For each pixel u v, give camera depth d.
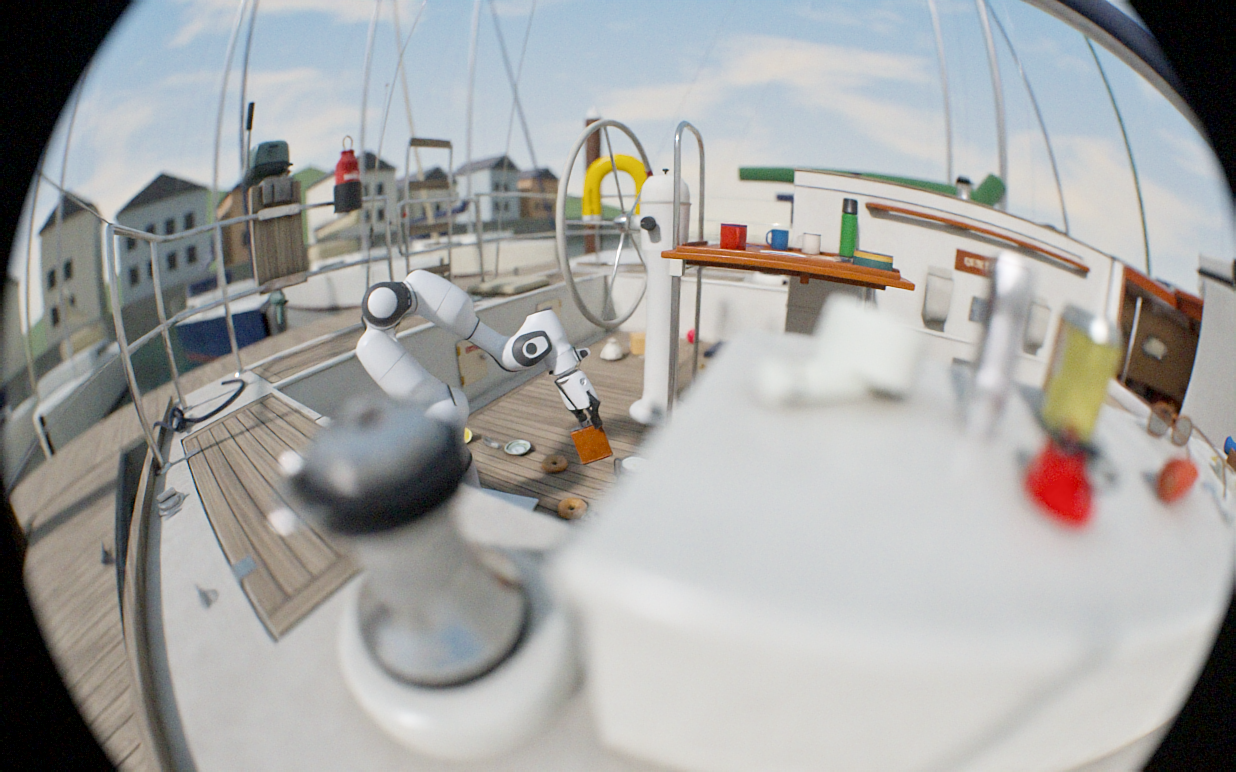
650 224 1.357
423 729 0.207
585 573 0.147
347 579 0.388
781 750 0.161
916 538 0.146
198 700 0.148
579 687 0.306
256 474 0.549
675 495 0.187
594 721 0.273
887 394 0.296
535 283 2.255
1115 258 0.822
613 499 0.187
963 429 0.236
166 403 0.736
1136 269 0.741
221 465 0.553
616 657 0.172
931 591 0.118
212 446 0.612
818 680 0.126
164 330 0.644
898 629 0.106
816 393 0.274
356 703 0.244
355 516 0.181
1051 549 0.115
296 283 1.279
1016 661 0.078
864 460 0.209
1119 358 1.464
